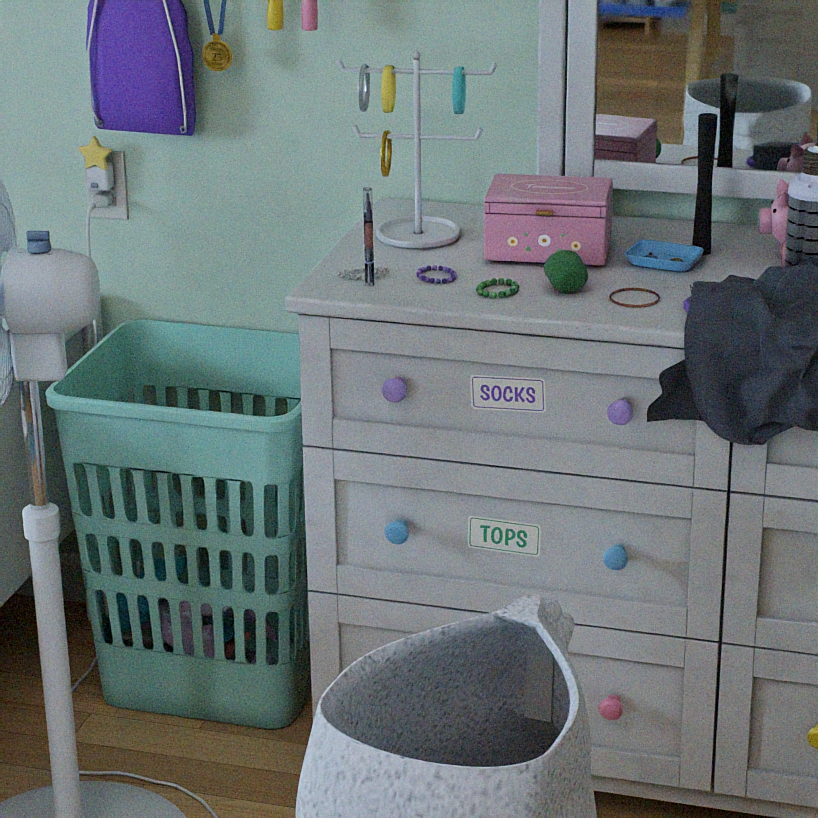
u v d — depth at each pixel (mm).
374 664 2101
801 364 2558
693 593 2770
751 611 2757
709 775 2877
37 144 3300
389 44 3071
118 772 3125
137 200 3291
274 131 3178
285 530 3074
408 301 2731
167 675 3243
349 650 2969
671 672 2837
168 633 3274
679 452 2701
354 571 2904
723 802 2913
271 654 3443
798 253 2720
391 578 2892
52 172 3313
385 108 2879
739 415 2624
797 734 2822
